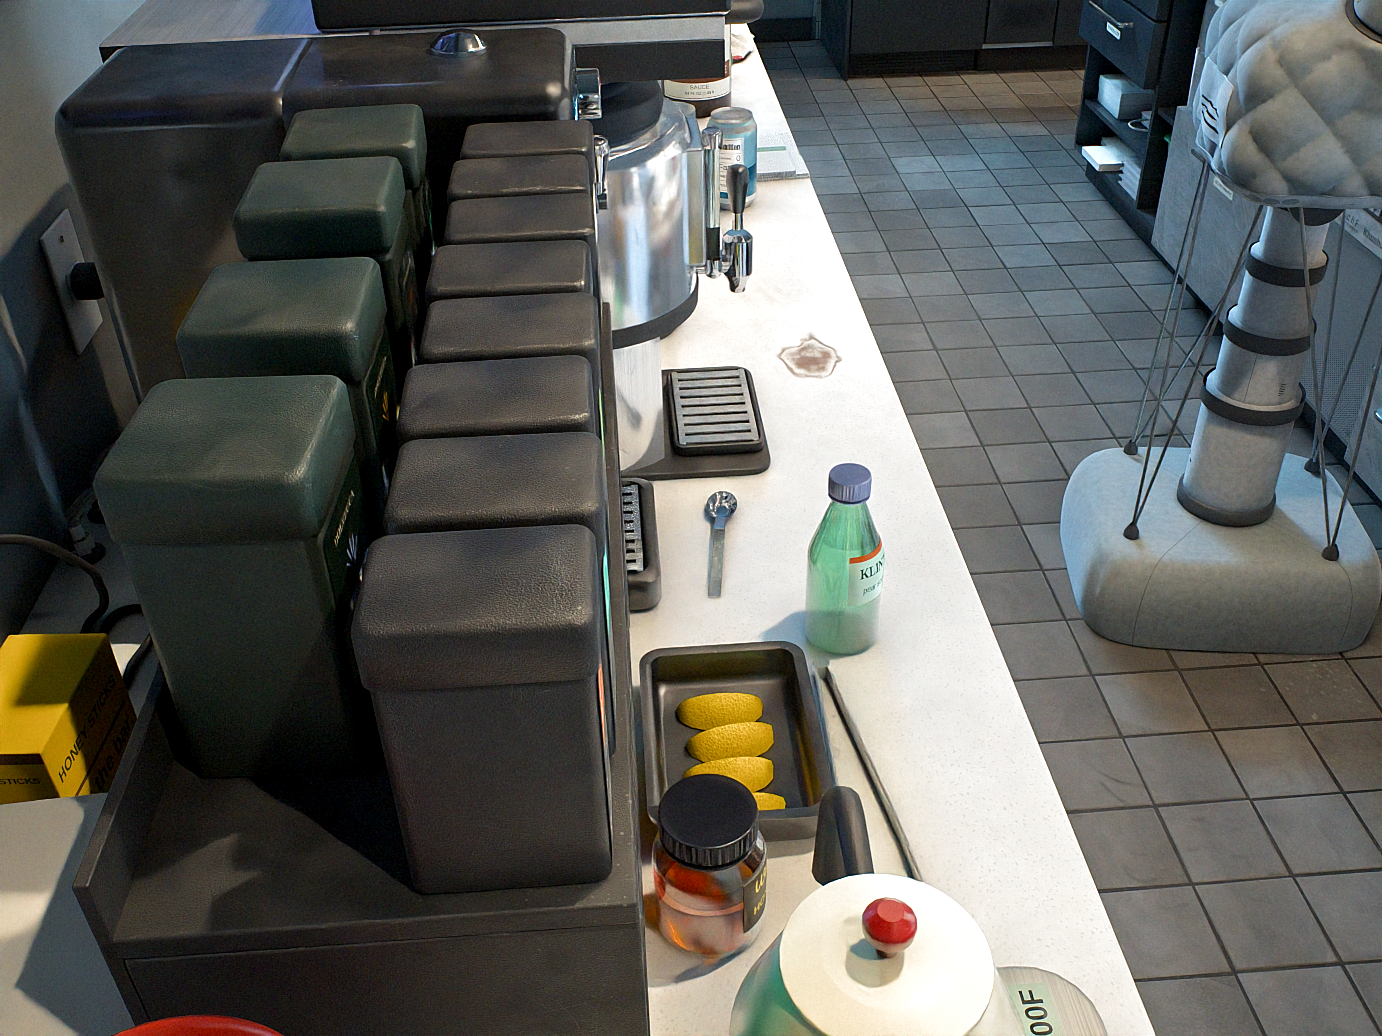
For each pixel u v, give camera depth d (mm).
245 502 445
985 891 815
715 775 771
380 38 895
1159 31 3496
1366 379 2646
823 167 4442
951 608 1043
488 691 420
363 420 560
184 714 505
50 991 574
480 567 428
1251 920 1898
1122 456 2589
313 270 578
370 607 412
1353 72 1819
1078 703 2278
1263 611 2314
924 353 3340
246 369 539
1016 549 2648
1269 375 2221
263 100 800
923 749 917
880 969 582
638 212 1063
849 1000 572
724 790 761
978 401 3135
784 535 1130
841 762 908
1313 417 2978
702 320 1470
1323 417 2837
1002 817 864
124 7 1363
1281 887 1945
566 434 495
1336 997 1791
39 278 1125
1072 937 786
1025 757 908
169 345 882
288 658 489
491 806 451
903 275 3725
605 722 485
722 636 1022
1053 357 3307
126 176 814
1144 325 3441
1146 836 2032
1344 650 2367
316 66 844
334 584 479
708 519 1152
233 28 947
